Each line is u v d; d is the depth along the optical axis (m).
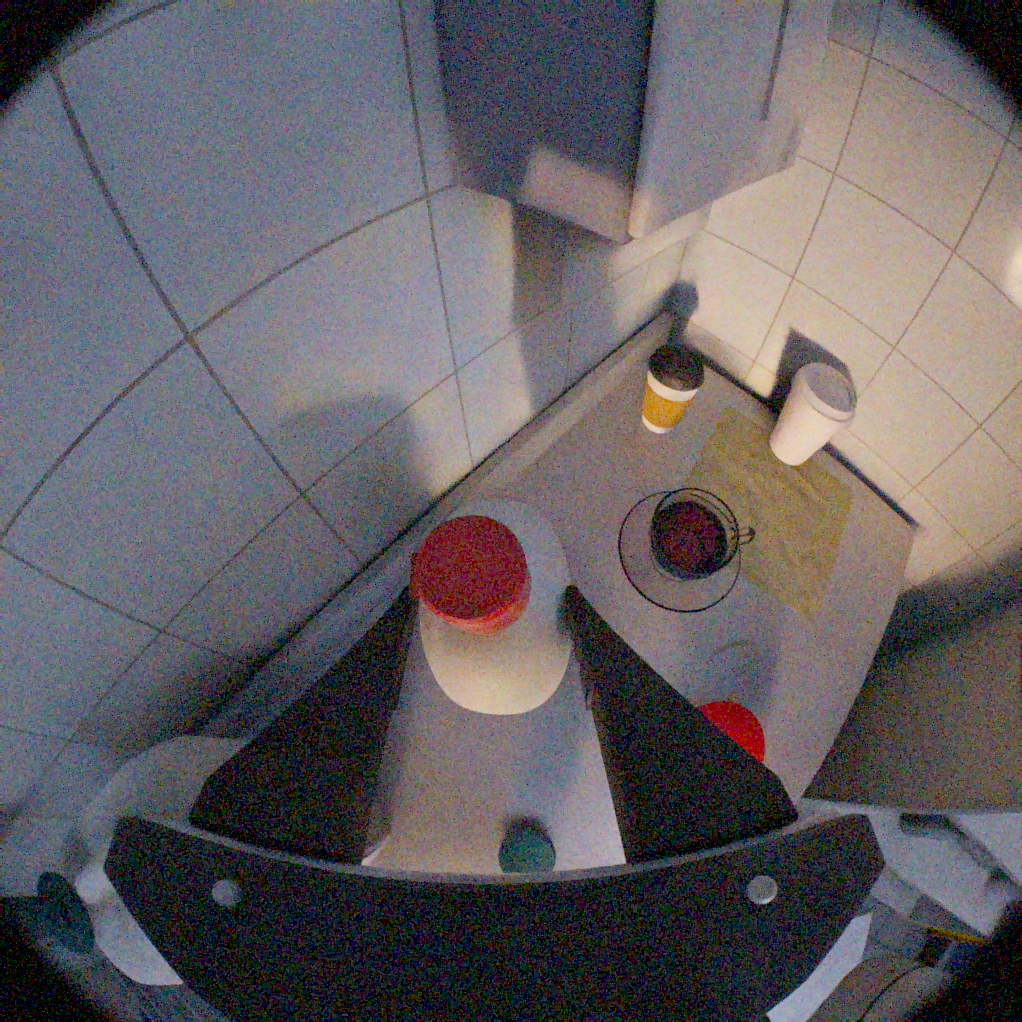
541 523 0.169
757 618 0.430
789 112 0.179
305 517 0.314
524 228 0.288
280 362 0.217
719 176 0.176
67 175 0.071
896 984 0.133
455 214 0.236
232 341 0.185
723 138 0.152
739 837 0.068
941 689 0.431
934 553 0.471
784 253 0.408
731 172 0.182
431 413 0.356
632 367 0.584
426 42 0.134
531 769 0.374
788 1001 0.275
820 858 0.051
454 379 0.350
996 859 0.204
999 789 0.204
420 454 0.381
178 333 0.158
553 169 0.169
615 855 0.328
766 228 0.402
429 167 0.198
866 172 0.260
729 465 0.520
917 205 0.240
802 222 0.361
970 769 0.271
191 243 0.136
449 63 0.146
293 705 0.100
